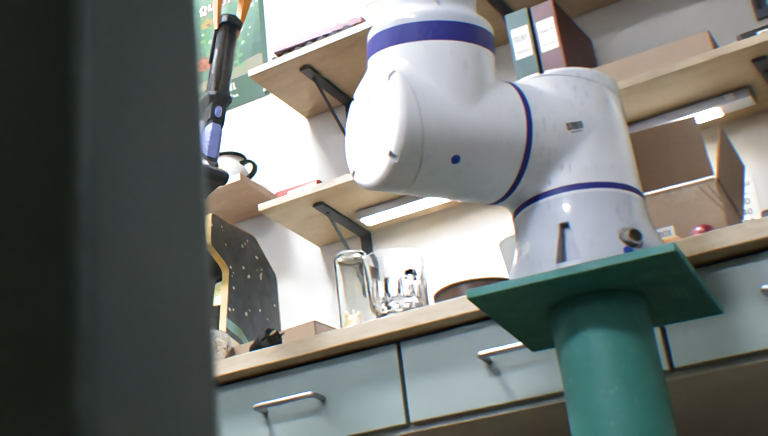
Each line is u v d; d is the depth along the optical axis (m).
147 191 0.171
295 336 2.190
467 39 1.535
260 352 2.111
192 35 0.194
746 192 2.317
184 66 0.189
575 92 1.575
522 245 1.547
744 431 1.945
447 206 2.701
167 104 0.182
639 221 1.498
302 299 2.870
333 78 2.882
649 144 1.910
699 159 1.873
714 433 1.953
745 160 2.342
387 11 1.609
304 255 2.909
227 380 2.169
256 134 3.132
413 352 1.963
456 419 1.893
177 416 0.160
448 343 1.930
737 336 1.666
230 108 3.216
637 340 1.451
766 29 2.185
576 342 1.473
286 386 2.091
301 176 2.996
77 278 0.155
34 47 0.175
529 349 1.666
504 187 1.543
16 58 0.177
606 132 1.553
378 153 1.532
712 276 1.713
